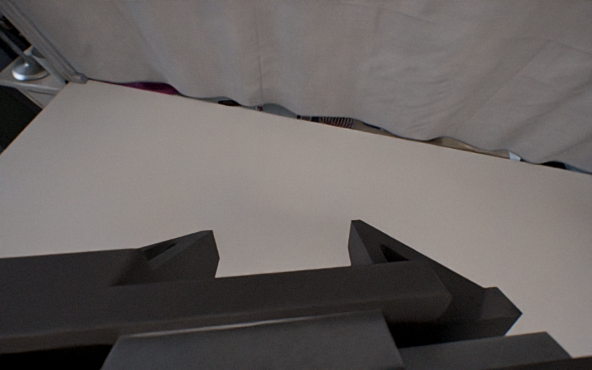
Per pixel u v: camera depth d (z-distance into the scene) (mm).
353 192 471
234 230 416
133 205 422
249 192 452
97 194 426
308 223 434
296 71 452
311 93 494
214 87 532
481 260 428
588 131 444
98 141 477
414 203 471
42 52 477
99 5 418
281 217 435
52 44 492
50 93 694
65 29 448
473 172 519
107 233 396
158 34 422
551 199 503
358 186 478
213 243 91
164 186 444
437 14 333
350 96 505
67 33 454
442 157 531
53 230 391
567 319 394
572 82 379
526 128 484
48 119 491
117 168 453
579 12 313
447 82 409
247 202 443
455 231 451
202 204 434
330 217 443
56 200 415
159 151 478
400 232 440
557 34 339
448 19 334
